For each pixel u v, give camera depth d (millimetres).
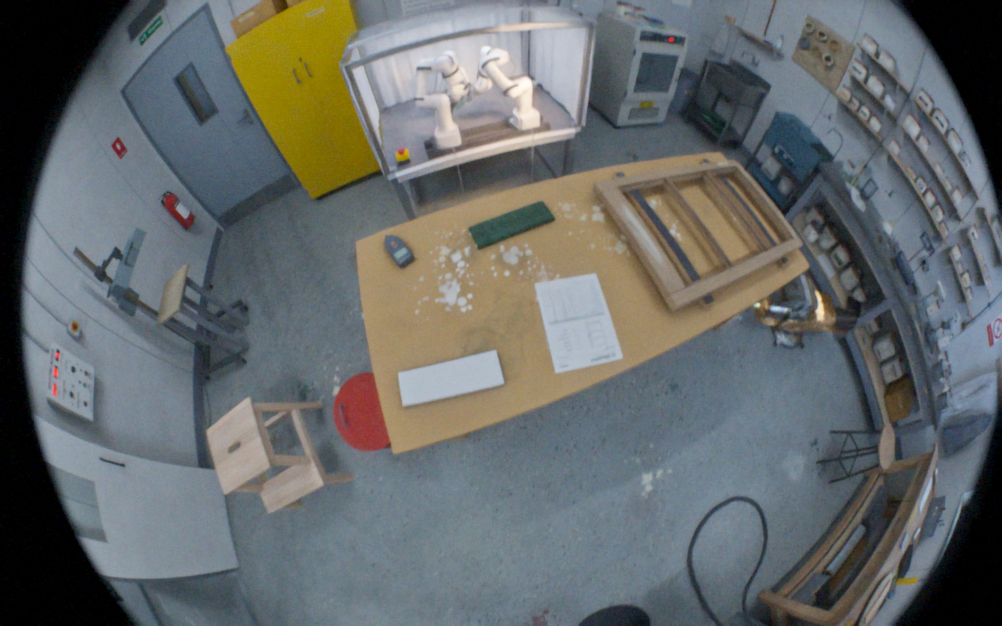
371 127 1166
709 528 1273
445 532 1357
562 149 2546
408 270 1033
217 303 1533
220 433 953
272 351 1800
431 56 1571
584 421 1607
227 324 1780
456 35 918
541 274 1012
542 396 849
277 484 1145
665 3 1820
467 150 1505
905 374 1054
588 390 1679
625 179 1104
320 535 1292
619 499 1412
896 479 853
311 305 1947
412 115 1714
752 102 2052
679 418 1581
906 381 994
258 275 2089
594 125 2733
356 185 2451
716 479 1402
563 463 1515
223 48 941
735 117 2493
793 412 1511
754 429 1502
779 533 1154
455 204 2276
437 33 1436
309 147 1880
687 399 1625
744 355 1715
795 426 1466
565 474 1489
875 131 866
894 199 991
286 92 1392
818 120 1492
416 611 1118
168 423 1132
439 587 1204
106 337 668
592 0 1793
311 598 1064
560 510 1405
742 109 2337
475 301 977
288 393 1675
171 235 1529
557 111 1670
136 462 595
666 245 1036
